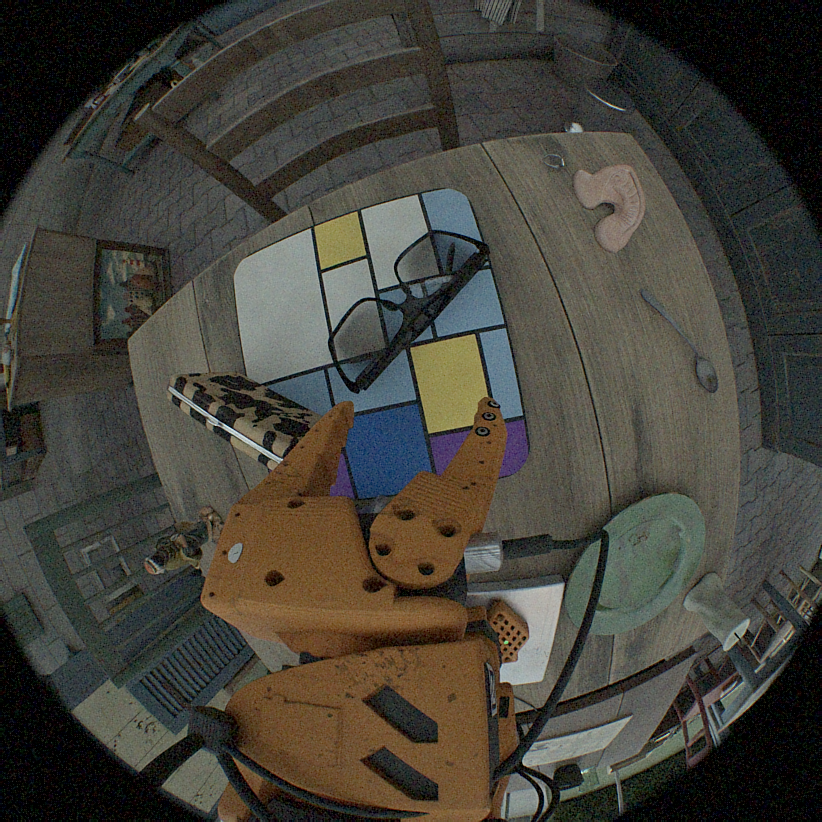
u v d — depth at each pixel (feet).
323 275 0.850
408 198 0.778
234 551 0.226
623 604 0.818
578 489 0.826
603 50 1.301
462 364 0.823
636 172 0.633
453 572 0.196
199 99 0.537
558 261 0.750
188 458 1.045
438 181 0.768
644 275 0.702
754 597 2.669
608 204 0.685
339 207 0.825
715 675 2.281
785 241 0.967
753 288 2.006
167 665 2.013
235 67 0.470
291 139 3.142
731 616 0.483
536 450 0.833
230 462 1.005
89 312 2.345
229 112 3.171
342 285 0.845
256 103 3.082
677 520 0.731
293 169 1.240
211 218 3.485
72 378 2.430
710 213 2.194
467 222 0.764
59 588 0.749
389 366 0.855
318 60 2.772
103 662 0.763
